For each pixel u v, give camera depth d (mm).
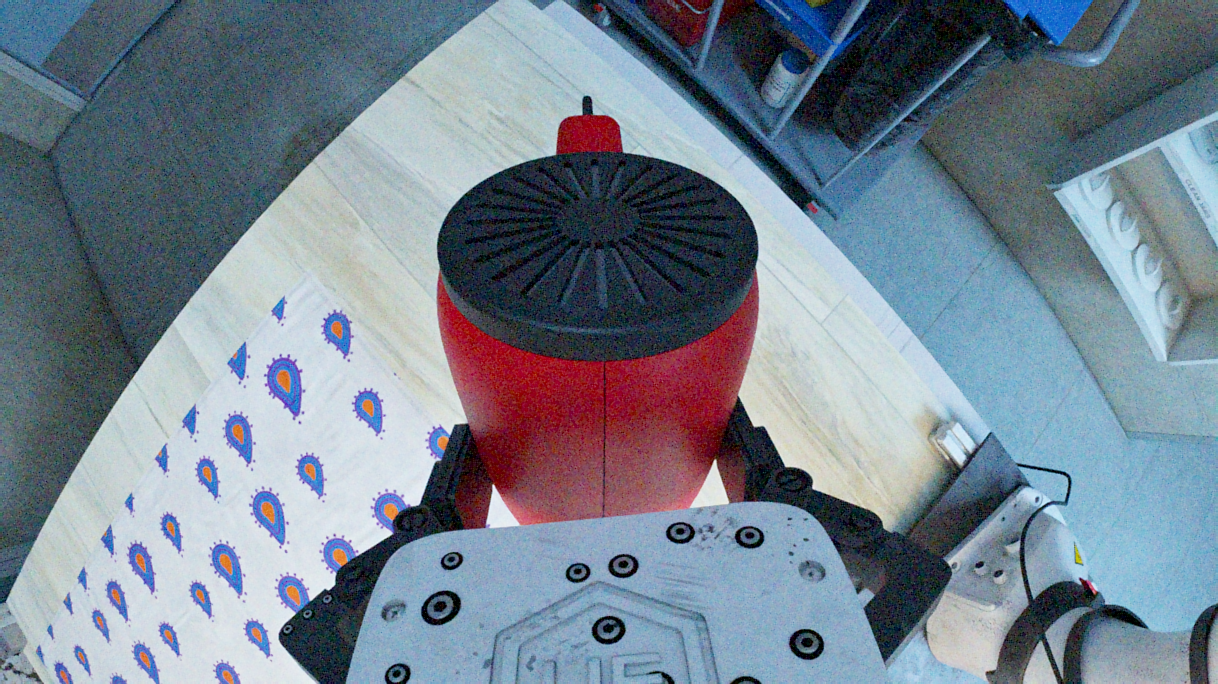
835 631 77
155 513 494
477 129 532
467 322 111
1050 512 455
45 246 1243
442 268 112
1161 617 1339
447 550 103
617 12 1362
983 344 1431
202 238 1451
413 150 531
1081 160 877
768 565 92
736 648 76
